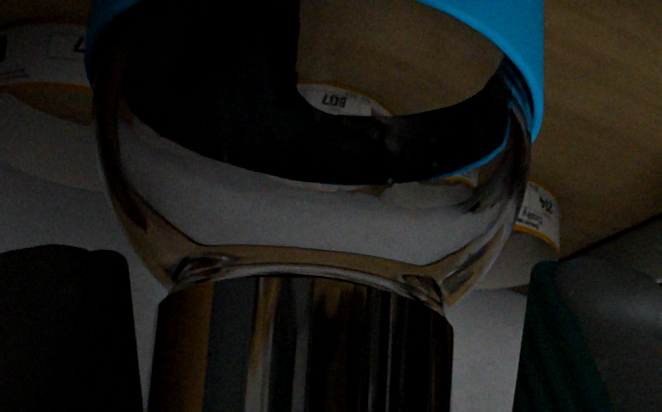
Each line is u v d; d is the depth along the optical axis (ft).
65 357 0.282
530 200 1.912
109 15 0.478
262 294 0.452
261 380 0.441
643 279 0.357
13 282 0.300
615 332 0.326
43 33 1.452
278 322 0.449
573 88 1.646
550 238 1.942
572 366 0.319
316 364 0.447
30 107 1.679
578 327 0.331
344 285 0.461
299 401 0.440
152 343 0.481
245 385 0.441
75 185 1.705
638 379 0.307
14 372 0.269
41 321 0.289
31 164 1.664
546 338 0.339
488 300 2.439
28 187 1.841
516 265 2.148
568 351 0.323
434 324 0.494
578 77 1.617
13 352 0.276
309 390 0.443
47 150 1.690
